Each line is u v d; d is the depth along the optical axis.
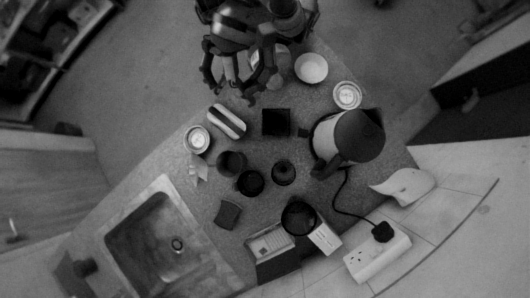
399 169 0.577
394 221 0.449
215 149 0.654
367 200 0.585
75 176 1.379
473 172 0.352
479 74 0.871
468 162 0.395
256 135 0.640
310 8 0.478
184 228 0.831
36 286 0.635
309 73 0.625
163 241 0.841
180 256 0.827
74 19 1.556
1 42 1.051
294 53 0.639
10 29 1.031
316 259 0.549
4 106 1.624
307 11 0.454
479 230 0.233
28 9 1.016
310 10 0.462
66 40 1.670
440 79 1.376
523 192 0.198
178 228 0.834
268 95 0.642
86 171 1.526
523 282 0.113
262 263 0.551
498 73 0.739
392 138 0.585
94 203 1.418
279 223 0.597
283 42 1.310
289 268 0.477
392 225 0.402
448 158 0.488
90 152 1.697
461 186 0.348
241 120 0.648
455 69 1.235
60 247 0.742
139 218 0.837
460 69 1.120
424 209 0.395
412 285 0.257
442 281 0.218
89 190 1.444
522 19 0.702
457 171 0.408
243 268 0.622
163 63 1.705
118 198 0.696
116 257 0.708
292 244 0.569
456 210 0.308
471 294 0.163
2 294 0.447
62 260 0.735
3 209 0.690
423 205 0.410
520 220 0.174
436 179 0.450
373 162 0.590
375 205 0.581
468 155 0.415
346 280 0.381
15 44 1.416
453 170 0.426
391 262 0.336
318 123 0.601
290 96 0.633
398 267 0.310
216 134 0.656
